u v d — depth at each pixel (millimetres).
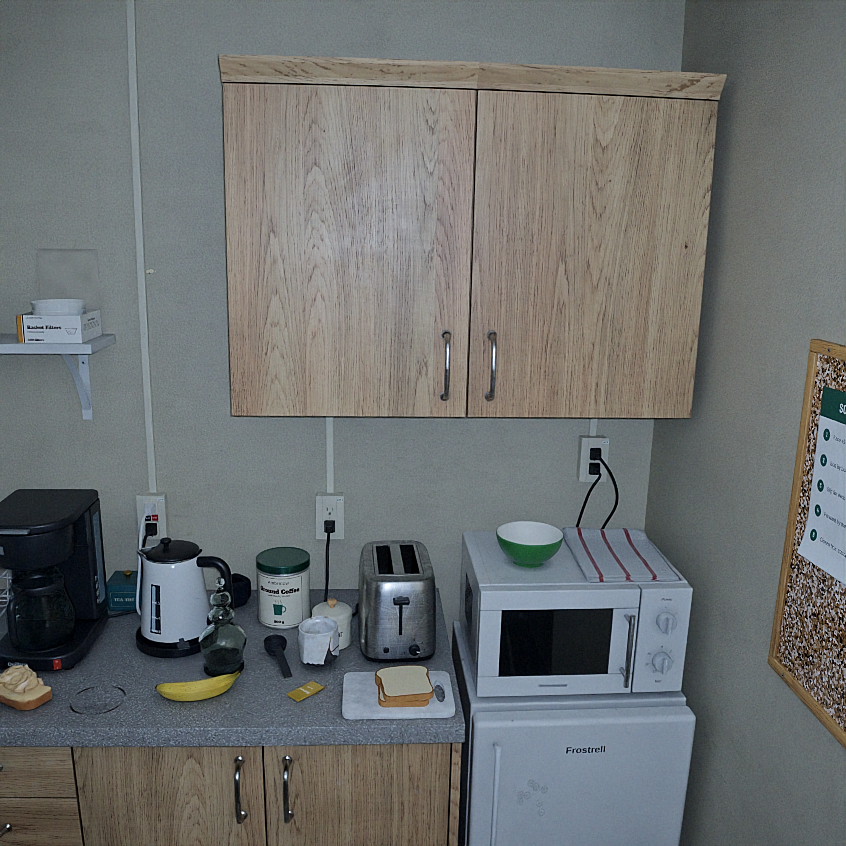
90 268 1884
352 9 1813
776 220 1447
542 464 2093
